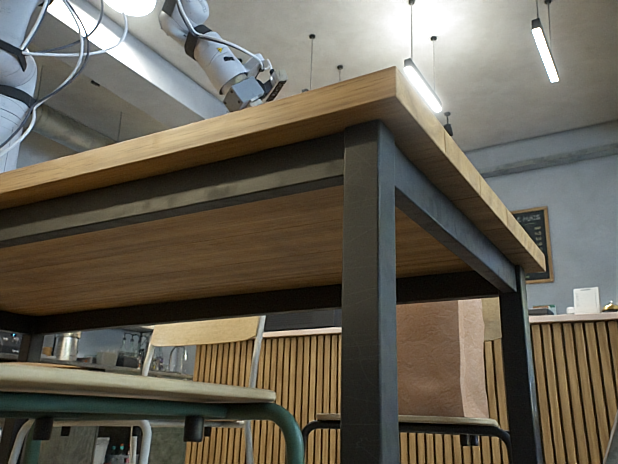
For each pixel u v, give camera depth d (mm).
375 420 528
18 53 1091
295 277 1247
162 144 715
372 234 578
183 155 708
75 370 466
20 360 1710
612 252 5290
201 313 1452
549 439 2843
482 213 862
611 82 5010
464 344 1398
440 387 1327
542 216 5642
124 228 972
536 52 4634
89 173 768
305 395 3515
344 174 613
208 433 1620
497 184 5945
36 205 865
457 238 821
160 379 529
